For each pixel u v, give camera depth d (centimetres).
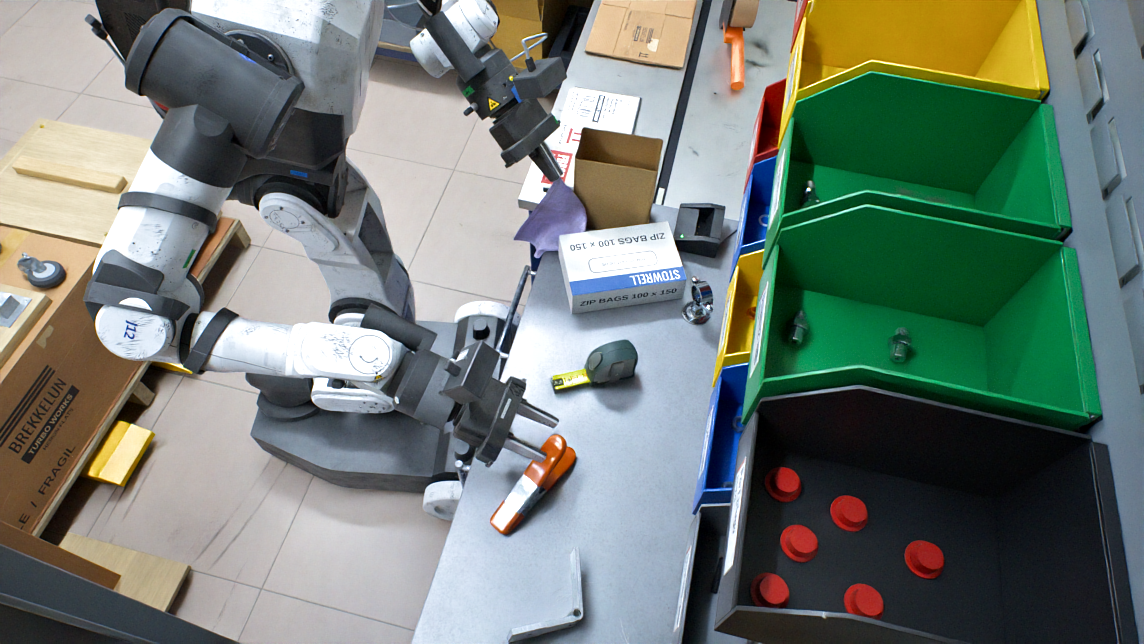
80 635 38.1
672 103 168.8
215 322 85.8
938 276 56.3
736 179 156.7
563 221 126.7
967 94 59.5
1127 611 37.6
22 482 167.8
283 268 231.7
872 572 49.2
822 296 61.3
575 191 120.8
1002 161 63.5
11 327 160.2
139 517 188.3
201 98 74.6
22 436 164.9
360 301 142.9
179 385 208.7
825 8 72.2
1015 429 43.8
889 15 71.2
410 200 248.5
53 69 277.8
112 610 40.2
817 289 61.1
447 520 190.4
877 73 60.0
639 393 111.7
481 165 258.3
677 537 100.1
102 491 191.6
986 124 61.4
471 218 245.2
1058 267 50.6
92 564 163.2
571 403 110.5
